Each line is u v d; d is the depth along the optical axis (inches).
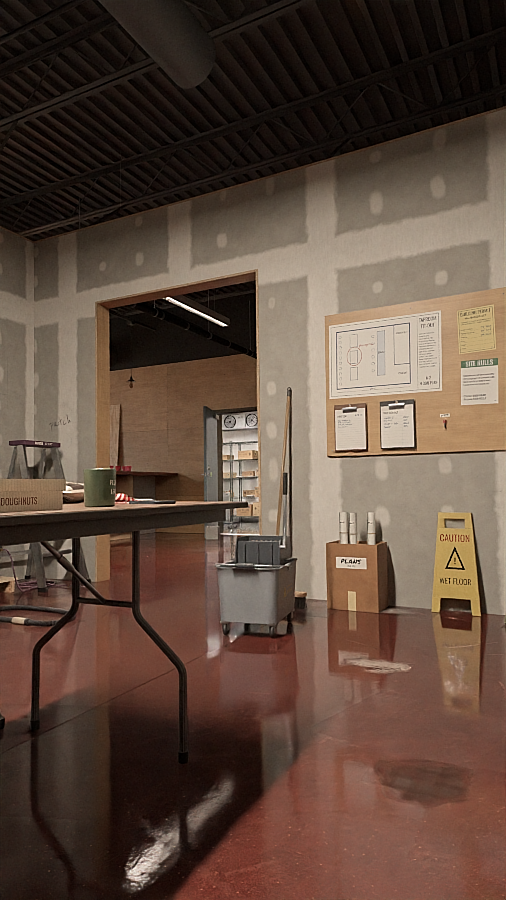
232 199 182.67
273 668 102.26
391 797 59.90
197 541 352.31
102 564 204.00
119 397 452.70
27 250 219.09
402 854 50.84
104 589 186.20
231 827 54.96
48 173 254.96
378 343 158.94
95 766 67.34
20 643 121.99
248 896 45.90
